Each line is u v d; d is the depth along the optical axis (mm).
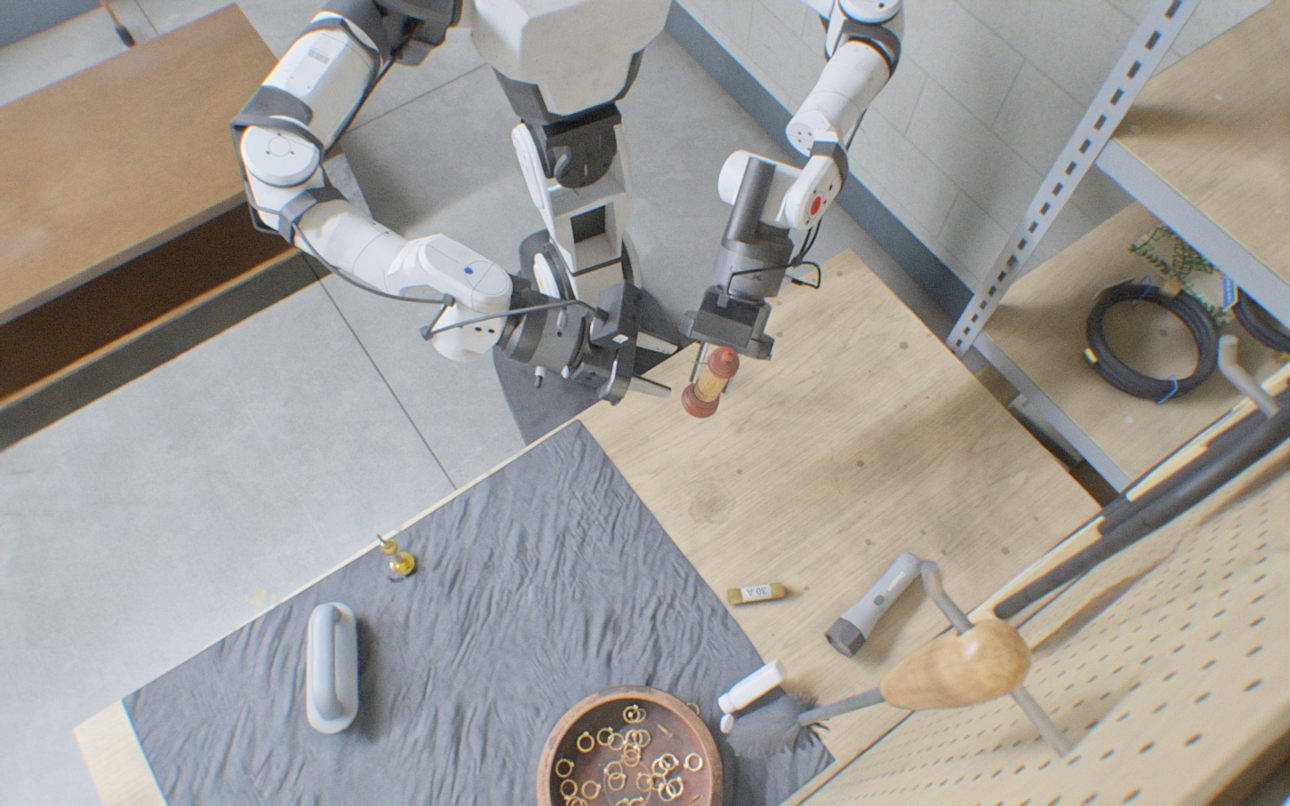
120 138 2201
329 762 1159
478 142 2765
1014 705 524
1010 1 1765
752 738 828
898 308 1453
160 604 2153
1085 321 1387
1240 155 985
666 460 1340
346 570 1268
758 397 1385
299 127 970
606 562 1272
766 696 1193
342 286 2540
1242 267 946
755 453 1345
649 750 1153
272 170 956
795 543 1285
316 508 2257
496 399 2386
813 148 1044
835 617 1239
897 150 2298
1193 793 223
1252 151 988
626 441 1354
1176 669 338
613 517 1300
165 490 2278
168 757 1163
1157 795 233
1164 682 333
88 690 2069
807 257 2580
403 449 2325
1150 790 240
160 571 2188
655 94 2848
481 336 1038
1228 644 318
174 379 2414
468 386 2403
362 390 2399
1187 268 1427
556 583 1259
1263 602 337
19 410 2375
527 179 1528
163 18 2996
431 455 2318
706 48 2811
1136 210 1478
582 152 1438
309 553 2207
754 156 1079
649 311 2305
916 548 1281
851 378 1399
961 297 2401
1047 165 1909
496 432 2345
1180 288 1410
